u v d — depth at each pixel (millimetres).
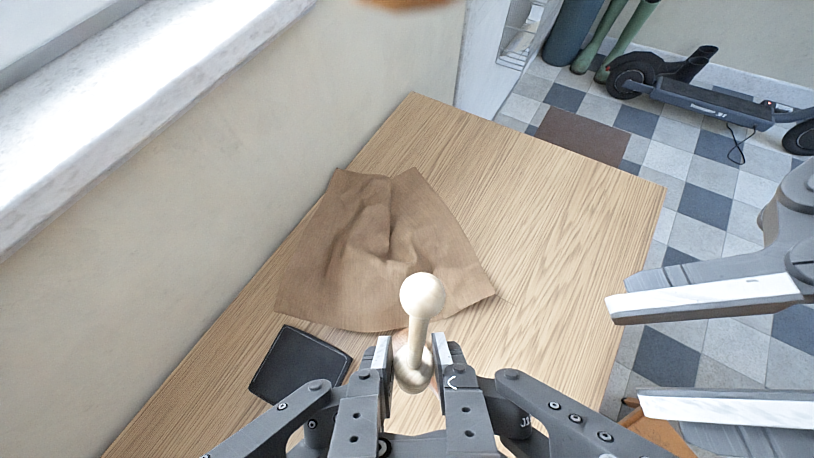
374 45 456
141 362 362
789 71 1455
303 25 331
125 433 368
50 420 298
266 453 82
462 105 1026
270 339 406
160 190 283
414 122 566
